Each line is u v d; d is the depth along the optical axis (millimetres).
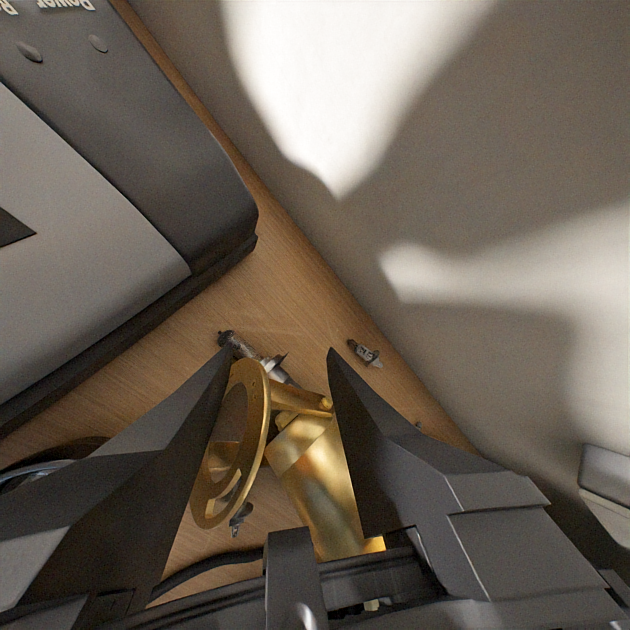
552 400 163
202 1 124
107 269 93
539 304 119
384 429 70
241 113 156
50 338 88
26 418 115
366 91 101
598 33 65
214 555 161
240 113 156
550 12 67
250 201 124
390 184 122
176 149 101
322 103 116
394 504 64
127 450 52
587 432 166
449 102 87
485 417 241
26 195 81
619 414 140
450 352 196
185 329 159
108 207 90
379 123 106
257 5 108
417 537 54
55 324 88
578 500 247
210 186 110
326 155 135
